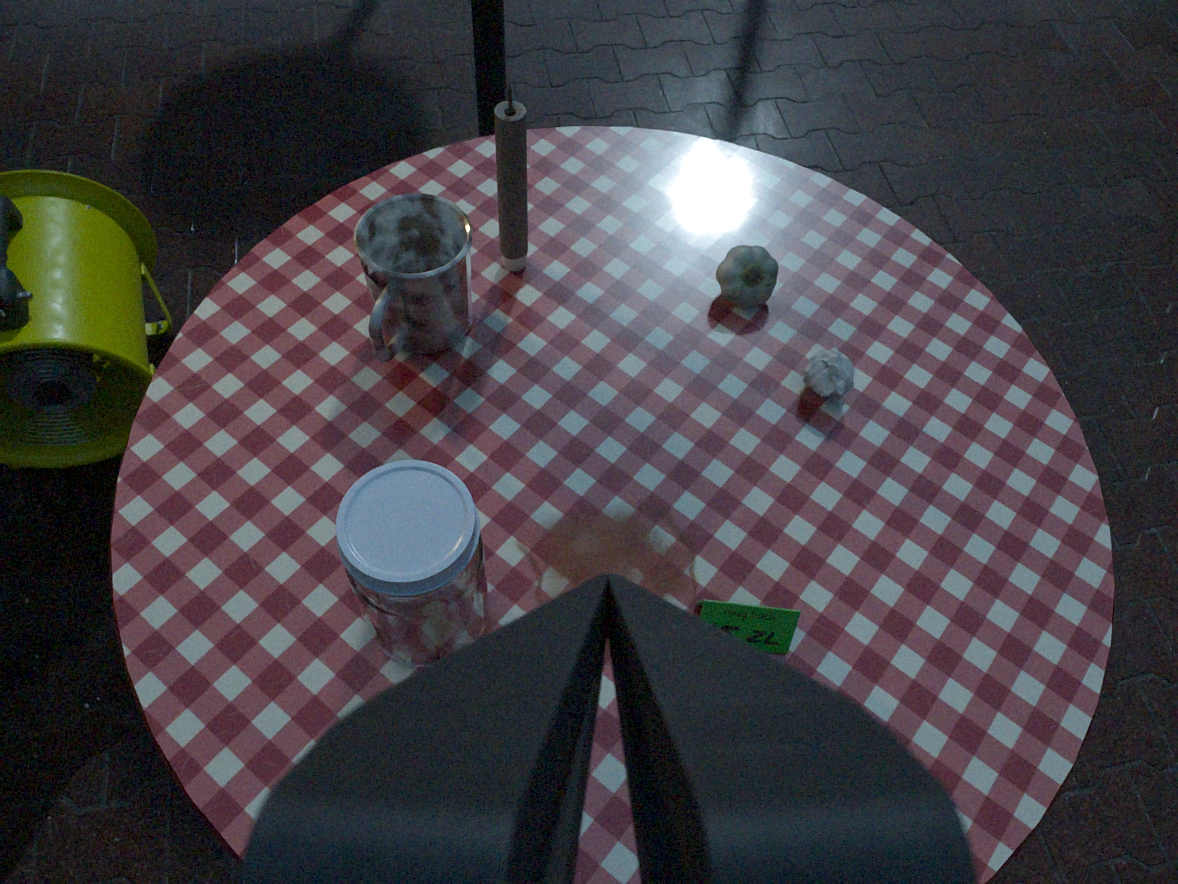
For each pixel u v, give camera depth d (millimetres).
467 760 77
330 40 2573
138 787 1500
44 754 1516
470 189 808
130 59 2475
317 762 76
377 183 804
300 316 720
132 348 1627
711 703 90
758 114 2526
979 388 728
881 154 2473
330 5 2662
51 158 2256
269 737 549
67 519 1745
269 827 68
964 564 643
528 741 81
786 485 668
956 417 711
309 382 687
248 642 579
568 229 790
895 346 745
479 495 646
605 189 820
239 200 2220
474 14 1819
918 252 805
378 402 682
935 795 70
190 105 2390
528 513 641
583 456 669
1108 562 652
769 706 88
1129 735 1660
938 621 619
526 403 691
